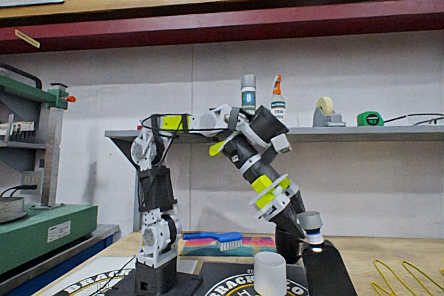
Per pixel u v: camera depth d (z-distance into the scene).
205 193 0.923
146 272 0.448
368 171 0.868
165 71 1.008
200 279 0.504
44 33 0.863
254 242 0.760
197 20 0.802
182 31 0.823
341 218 0.857
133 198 0.952
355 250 0.695
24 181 0.955
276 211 0.297
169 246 0.480
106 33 0.836
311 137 0.732
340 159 0.884
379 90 0.900
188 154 0.950
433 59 0.893
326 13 0.756
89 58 1.056
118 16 1.067
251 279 0.520
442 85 0.878
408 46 0.910
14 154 0.935
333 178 0.878
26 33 0.872
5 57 1.106
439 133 0.634
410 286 0.491
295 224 0.302
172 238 0.468
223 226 0.899
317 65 0.939
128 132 0.703
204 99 0.972
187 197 0.928
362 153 0.878
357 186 0.865
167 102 0.989
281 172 0.901
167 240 0.451
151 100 0.998
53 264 0.604
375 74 0.910
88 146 1.002
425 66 0.893
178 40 0.973
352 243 0.756
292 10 0.770
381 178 0.860
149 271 0.446
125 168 0.972
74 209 0.737
